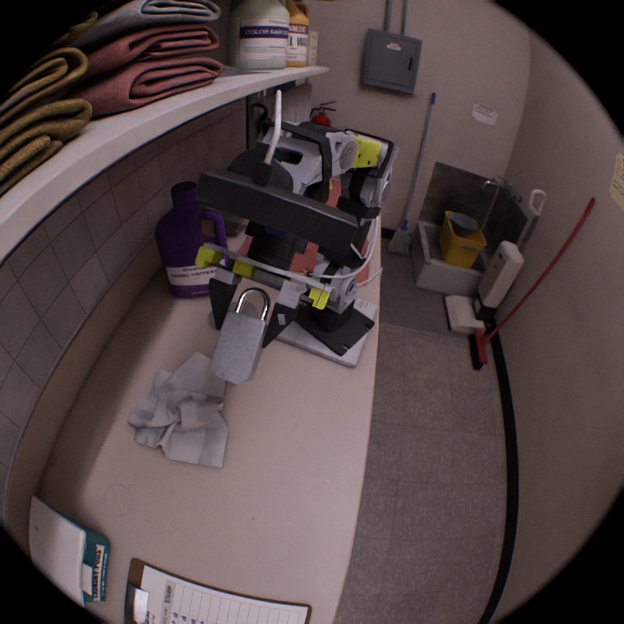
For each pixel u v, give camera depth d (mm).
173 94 270
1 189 104
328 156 288
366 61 1508
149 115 192
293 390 606
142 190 662
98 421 510
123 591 279
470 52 1258
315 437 542
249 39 493
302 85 859
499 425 1476
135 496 426
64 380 493
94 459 455
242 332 365
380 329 1918
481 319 1900
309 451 523
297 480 485
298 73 534
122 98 203
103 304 603
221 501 447
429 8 1064
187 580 333
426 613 767
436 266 2032
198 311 727
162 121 195
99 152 144
